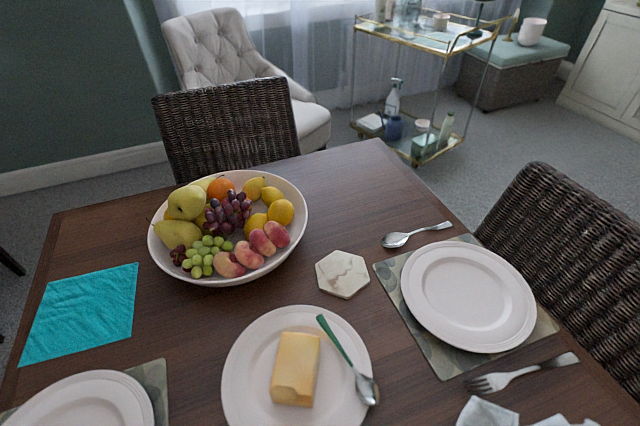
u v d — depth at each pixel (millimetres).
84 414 483
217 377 526
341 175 892
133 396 489
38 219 1909
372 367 530
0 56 1653
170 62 2191
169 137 974
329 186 860
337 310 604
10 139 1901
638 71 2177
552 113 2618
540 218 700
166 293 641
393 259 678
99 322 600
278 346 504
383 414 482
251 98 1003
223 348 560
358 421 460
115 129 2066
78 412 485
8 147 1924
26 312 620
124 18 1728
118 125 2057
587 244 623
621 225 543
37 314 615
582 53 2453
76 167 2114
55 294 645
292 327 569
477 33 1736
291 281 652
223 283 580
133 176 2180
